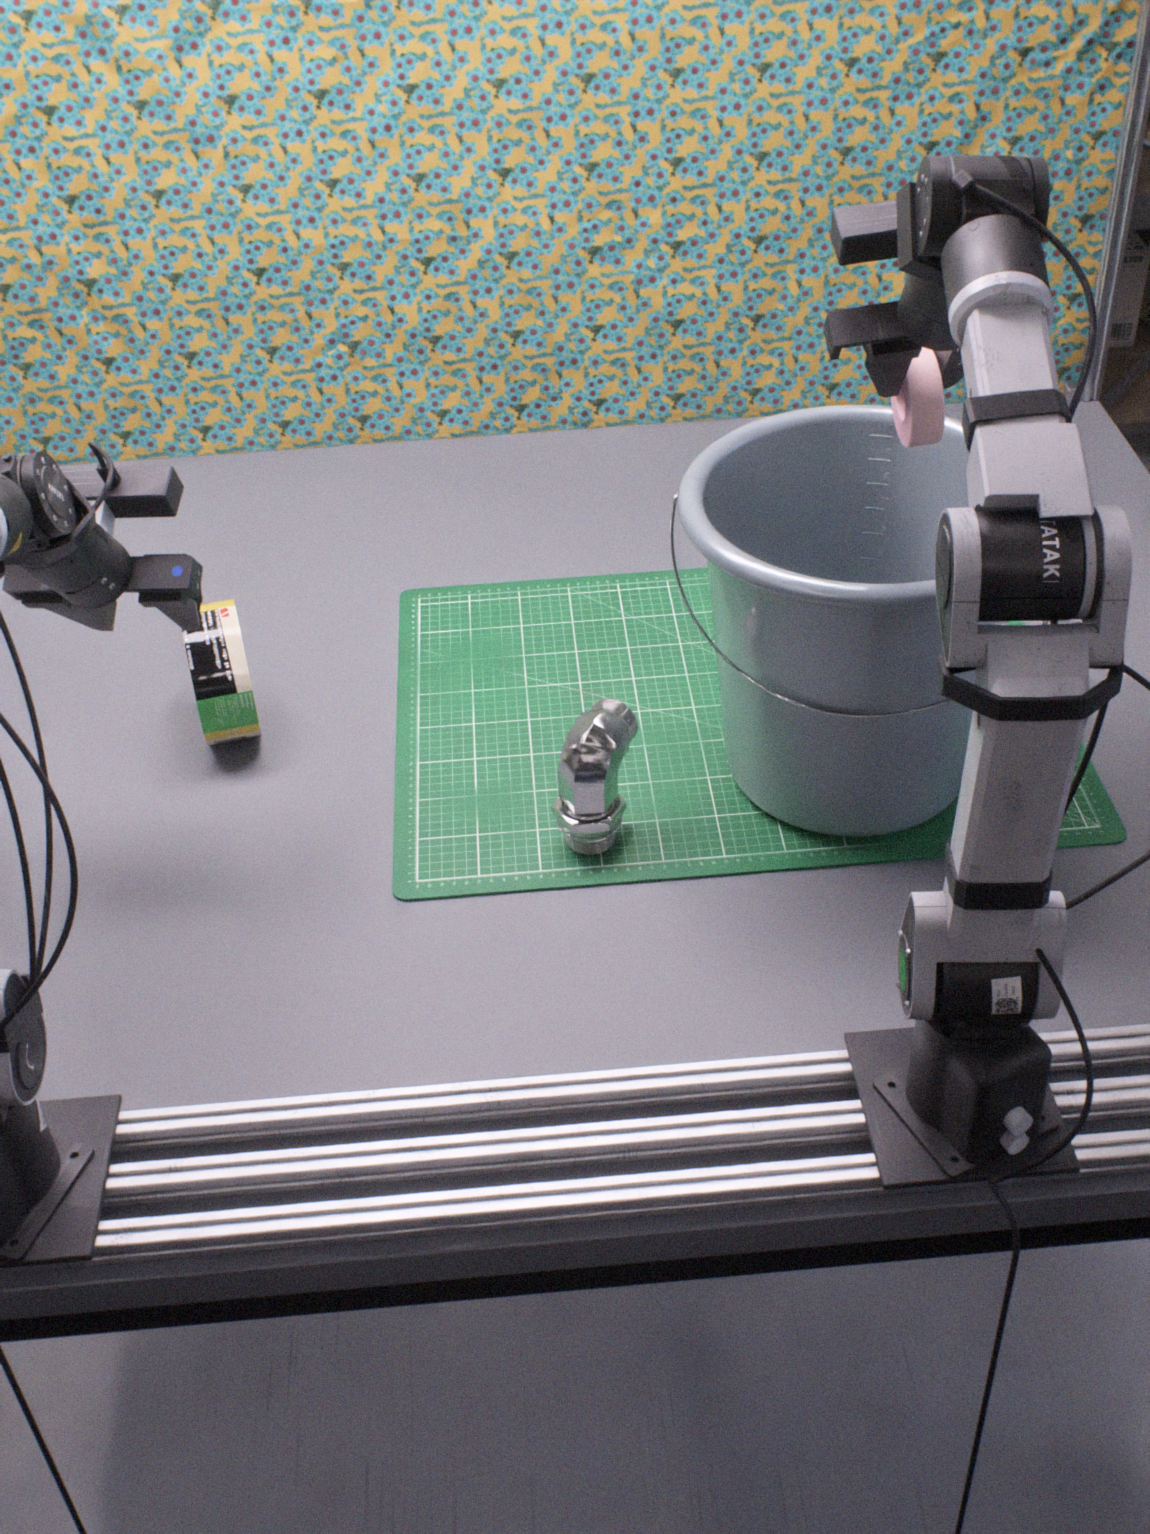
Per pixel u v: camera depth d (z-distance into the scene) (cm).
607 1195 106.2
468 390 188.3
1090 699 84.8
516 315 183.3
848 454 137.5
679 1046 118.4
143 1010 122.9
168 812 140.7
